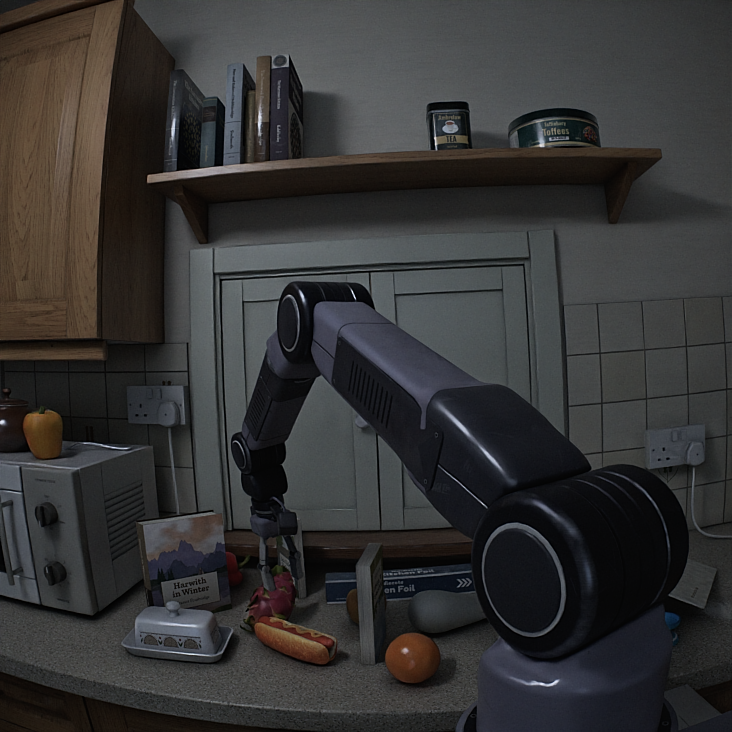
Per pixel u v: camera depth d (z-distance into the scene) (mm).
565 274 1279
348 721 625
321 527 1261
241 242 1331
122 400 1305
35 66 1071
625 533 257
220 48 1385
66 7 1063
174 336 1320
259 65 1175
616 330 1252
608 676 238
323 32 1371
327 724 626
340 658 784
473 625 879
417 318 1301
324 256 1299
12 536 864
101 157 1034
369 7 1371
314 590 1077
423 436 371
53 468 885
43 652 698
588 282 1274
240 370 1306
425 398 378
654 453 1189
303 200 1331
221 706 636
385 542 1170
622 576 244
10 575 816
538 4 1347
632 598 249
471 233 1285
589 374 1247
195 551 943
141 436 1294
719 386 1223
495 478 312
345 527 1258
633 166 1125
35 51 1083
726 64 1303
